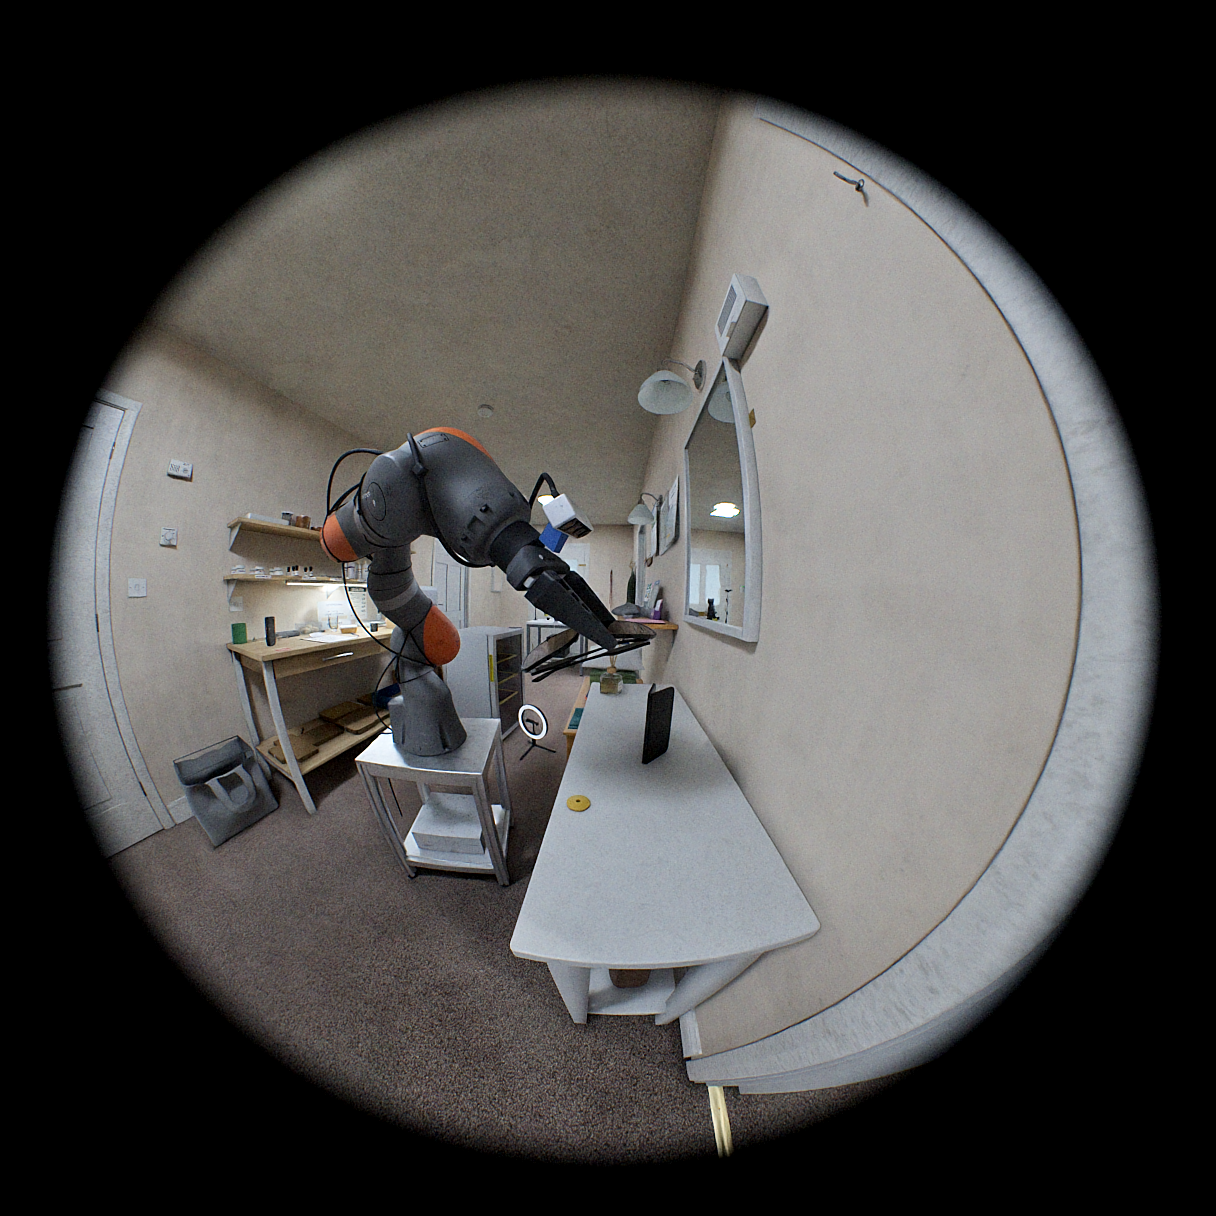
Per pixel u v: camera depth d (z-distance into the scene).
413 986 0.220
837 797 0.190
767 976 0.138
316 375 0.637
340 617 1.521
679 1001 0.184
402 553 0.538
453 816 0.800
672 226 0.295
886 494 0.153
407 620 0.609
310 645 0.875
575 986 0.167
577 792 0.394
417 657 0.688
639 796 0.387
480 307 0.629
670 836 0.295
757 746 0.390
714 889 0.199
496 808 1.000
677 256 0.416
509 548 0.252
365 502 0.213
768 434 0.344
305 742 0.894
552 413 1.554
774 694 0.363
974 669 0.079
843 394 0.167
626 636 0.255
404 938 0.361
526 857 0.865
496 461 2.224
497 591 4.475
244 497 0.628
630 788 0.409
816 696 0.265
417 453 0.196
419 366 0.896
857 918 0.093
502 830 0.872
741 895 0.183
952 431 0.070
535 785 1.395
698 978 0.175
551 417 1.602
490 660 1.780
